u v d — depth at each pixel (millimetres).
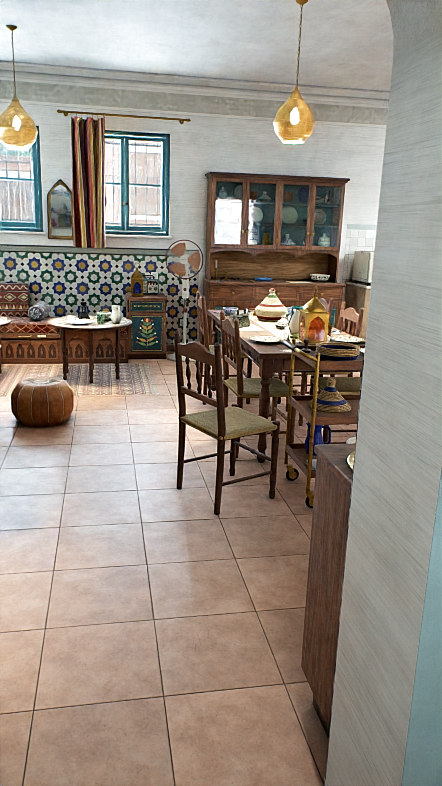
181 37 5169
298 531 3133
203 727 1894
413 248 1129
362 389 1359
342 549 1648
